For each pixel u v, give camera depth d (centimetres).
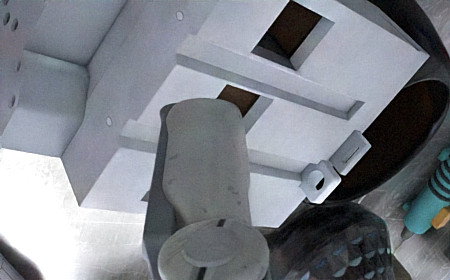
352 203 45.0
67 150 15.0
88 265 34.2
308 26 14.3
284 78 14.7
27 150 14.5
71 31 14.1
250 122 15.1
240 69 13.8
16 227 28.2
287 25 14.8
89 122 14.5
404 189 54.0
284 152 16.5
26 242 29.5
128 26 14.1
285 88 15.0
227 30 12.4
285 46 14.7
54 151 15.0
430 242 63.7
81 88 14.7
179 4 12.7
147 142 14.1
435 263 63.5
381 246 43.2
